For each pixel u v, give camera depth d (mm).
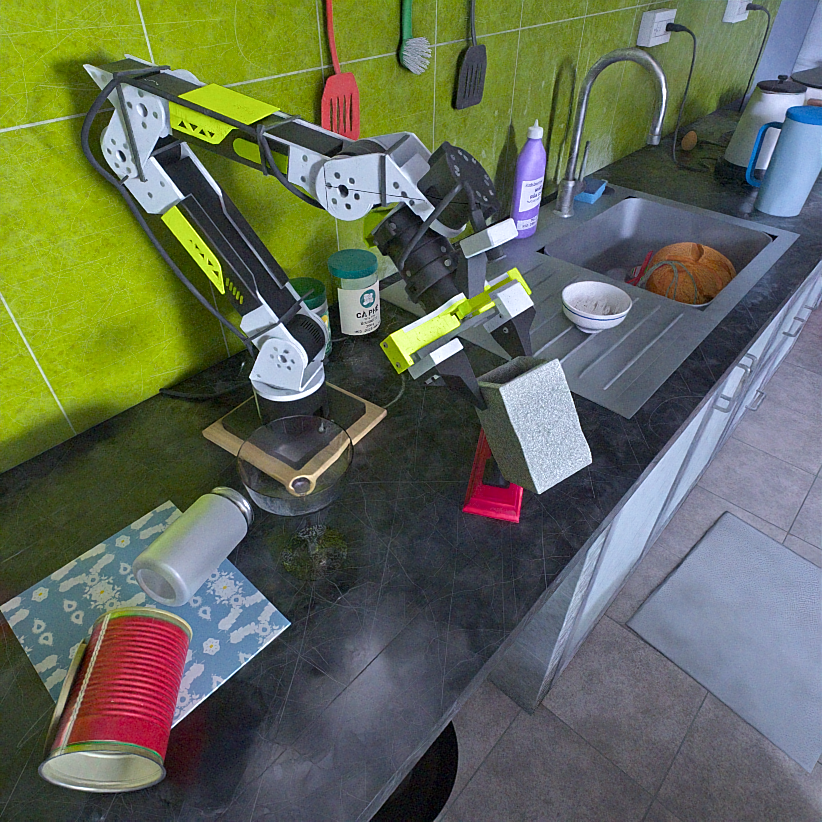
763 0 1962
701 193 1470
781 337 1752
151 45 640
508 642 582
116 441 776
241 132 509
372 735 499
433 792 1130
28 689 528
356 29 827
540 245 1230
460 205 486
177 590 544
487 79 1087
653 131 1129
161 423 804
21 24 549
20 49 557
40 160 611
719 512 1716
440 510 687
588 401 841
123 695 442
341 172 499
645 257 1494
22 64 564
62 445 770
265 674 539
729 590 1515
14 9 541
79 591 602
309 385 718
